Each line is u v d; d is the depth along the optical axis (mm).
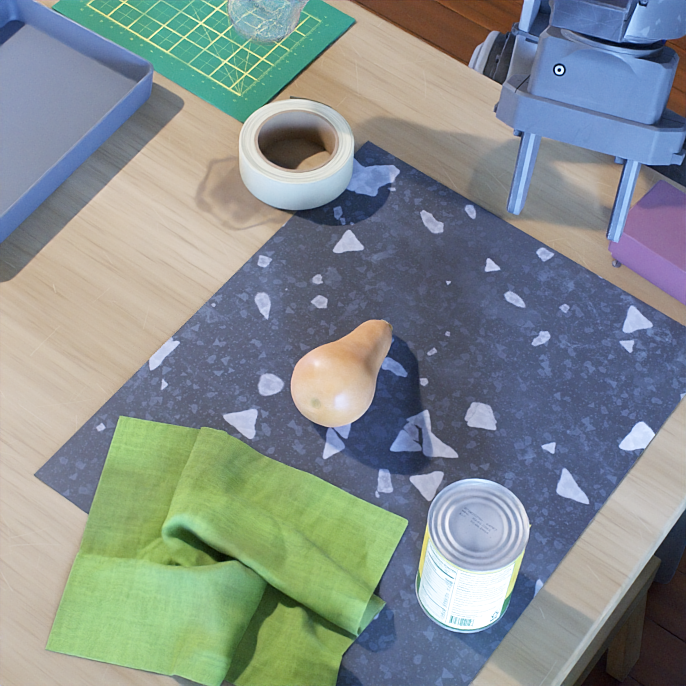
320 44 1608
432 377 1394
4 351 1385
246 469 1329
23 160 1501
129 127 1536
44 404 1358
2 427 1343
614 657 2013
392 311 1431
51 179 1467
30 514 1299
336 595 1250
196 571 1244
